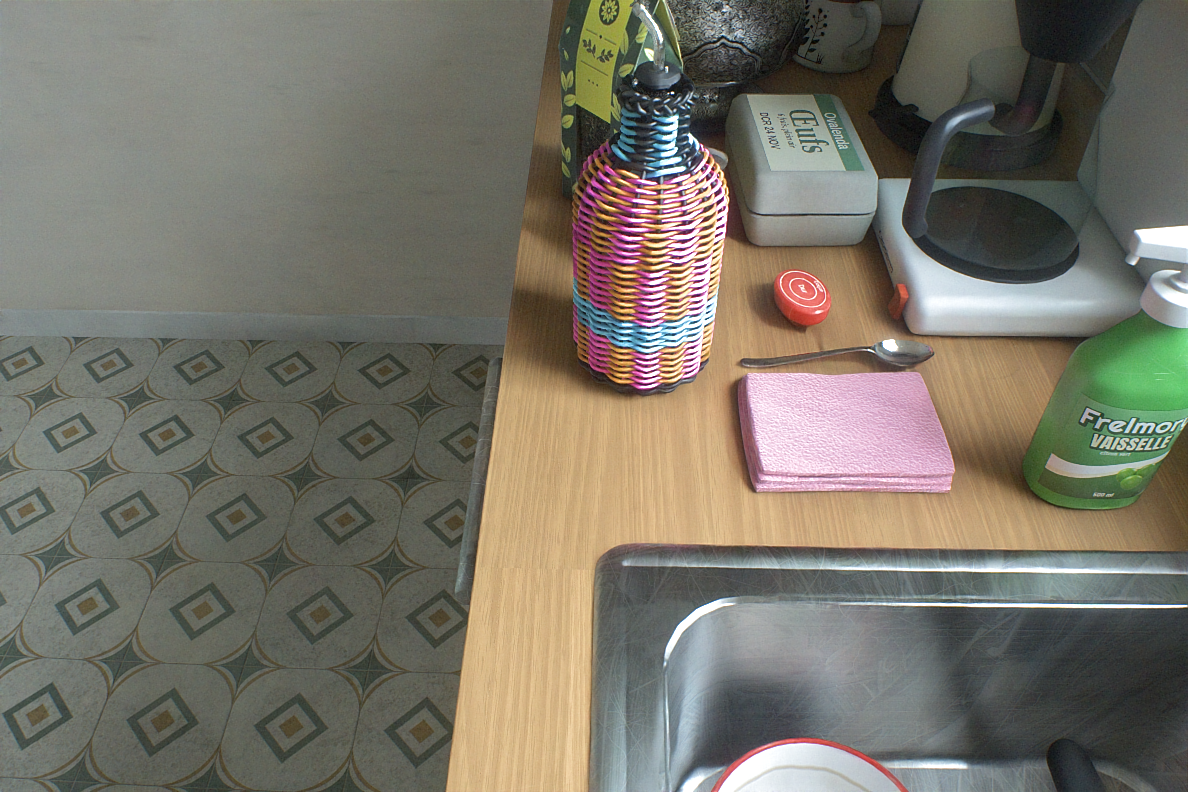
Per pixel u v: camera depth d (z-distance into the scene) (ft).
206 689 4.795
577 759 1.530
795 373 2.134
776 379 2.119
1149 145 2.222
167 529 5.536
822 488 1.941
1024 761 2.095
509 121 5.596
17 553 5.390
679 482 1.964
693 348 2.080
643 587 1.766
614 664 1.643
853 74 3.363
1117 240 2.386
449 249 6.242
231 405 6.296
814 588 1.767
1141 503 1.931
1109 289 2.249
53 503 5.664
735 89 3.087
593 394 2.151
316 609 5.155
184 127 5.653
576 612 1.734
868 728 2.026
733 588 1.766
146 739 4.591
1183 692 1.893
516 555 1.825
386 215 6.067
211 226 6.147
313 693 4.791
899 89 2.973
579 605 1.745
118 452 5.975
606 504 1.919
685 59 2.758
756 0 2.720
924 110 2.890
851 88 3.282
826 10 3.222
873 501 1.931
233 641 5.002
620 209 1.825
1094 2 1.861
